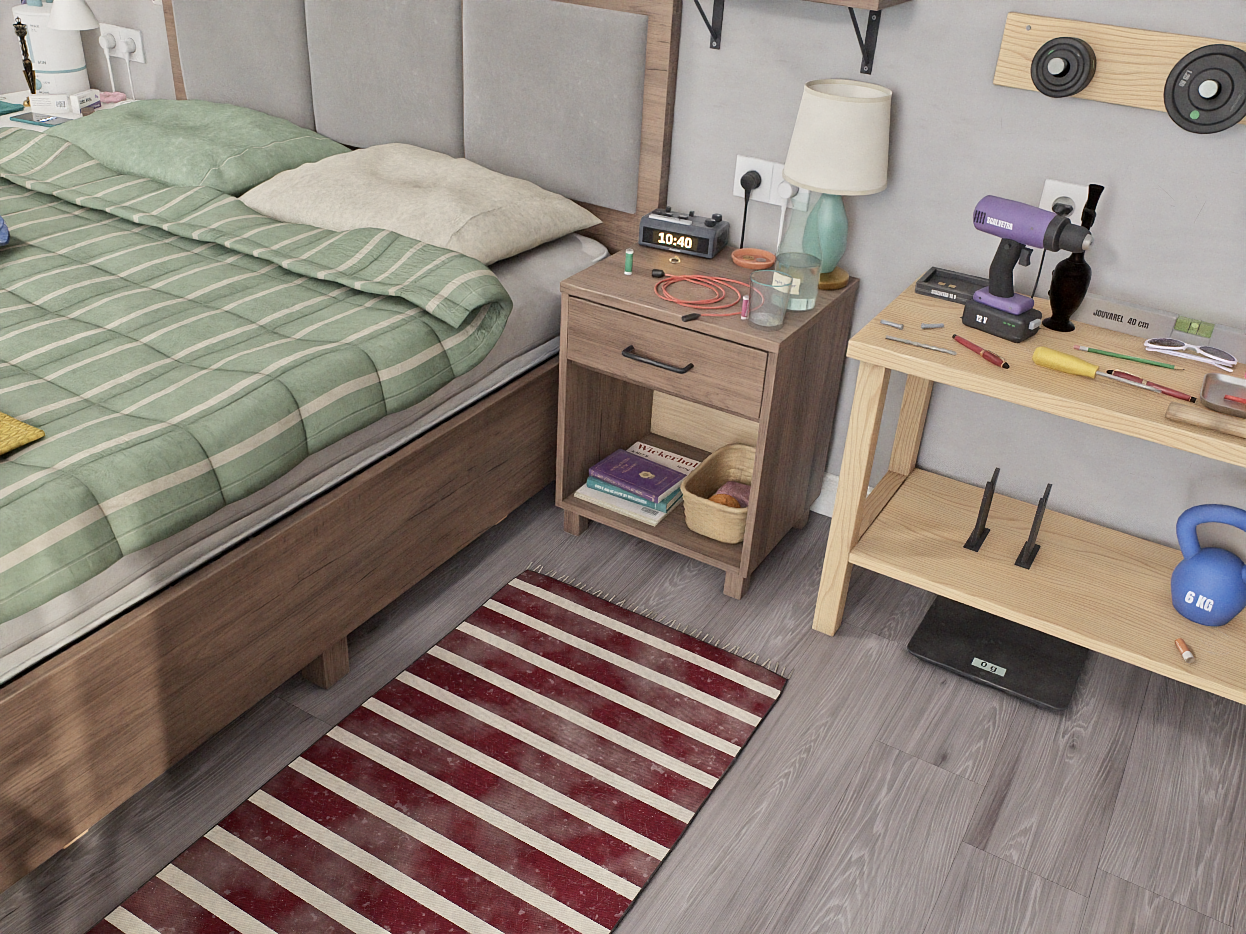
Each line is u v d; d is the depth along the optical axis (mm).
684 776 1811
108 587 1474
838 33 2088
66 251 2113
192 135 2481
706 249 2251
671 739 1881
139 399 1622
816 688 2023
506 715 1908
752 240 2358
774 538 2265
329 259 2055
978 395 2241
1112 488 2178
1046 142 1979
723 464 2411
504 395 2127
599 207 2470
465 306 1900
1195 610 1906
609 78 2288
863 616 2216
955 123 2046
